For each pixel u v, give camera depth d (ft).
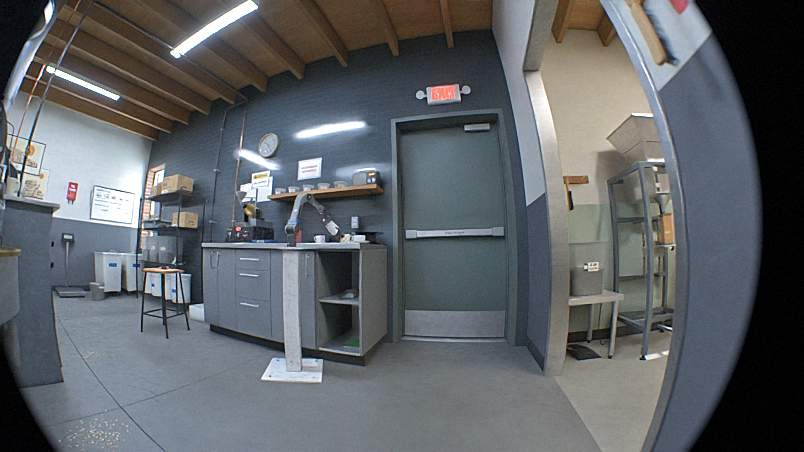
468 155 8.151
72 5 3.052
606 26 5.465
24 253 2.037
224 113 11.375
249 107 10.772
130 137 12.369
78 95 7.117
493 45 7.519
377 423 3.497
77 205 9.210
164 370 4.235
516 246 6.795
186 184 10.725
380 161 8.384
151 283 10.625
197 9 6.048
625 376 3.342
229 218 10.322
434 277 8.101
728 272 0.690
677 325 1.133
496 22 6.672
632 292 5.390
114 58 6.361
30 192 6.329
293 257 5.597
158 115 12.075
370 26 7.987
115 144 11.388
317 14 6.928
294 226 5.702
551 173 4.811
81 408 1.957
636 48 1.342
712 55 0.556
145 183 13.662
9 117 4.441
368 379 5.149
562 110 6.624
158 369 4.197
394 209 8.061
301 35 8.261
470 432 3.056
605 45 6.027
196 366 4.824
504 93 7.288
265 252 6.830
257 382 4.623
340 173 8.799
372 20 7.692
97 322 5.744
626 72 5.799
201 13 6.273
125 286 10.767
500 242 7.561
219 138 11.225
